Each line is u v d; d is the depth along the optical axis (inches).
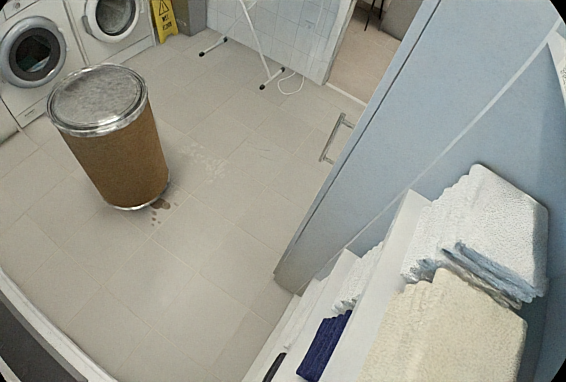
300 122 84.40
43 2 53.53
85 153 44.60
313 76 94.29
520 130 13.85
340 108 90.73
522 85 12.37
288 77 94.28
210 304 54.70
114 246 57.02
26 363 35.62
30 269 51.25
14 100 60.75
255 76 91.84
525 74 11.96
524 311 17.36
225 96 84.75
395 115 18.60
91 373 40.34
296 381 24.72
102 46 75.10
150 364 47.50
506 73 13.16
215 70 90.19
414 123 18.23
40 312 43.81
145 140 49.65
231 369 49.48
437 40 14.04
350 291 25.35
